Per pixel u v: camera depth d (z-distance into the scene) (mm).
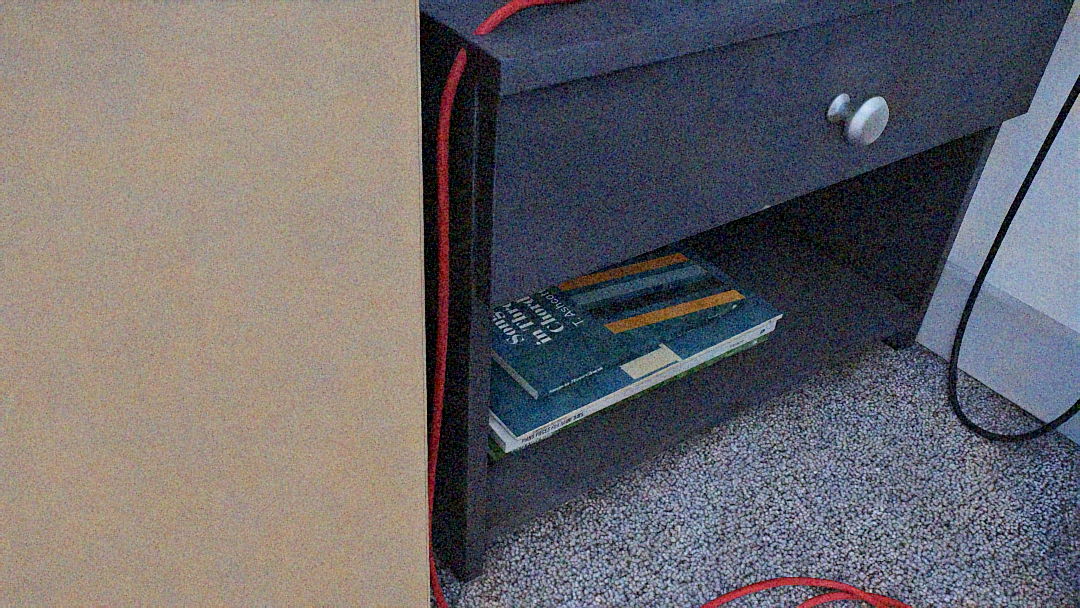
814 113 585
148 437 338
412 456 434
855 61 581
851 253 944
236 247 317
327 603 455
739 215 596
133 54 264
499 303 503
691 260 880
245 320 335
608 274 851
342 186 329
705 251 962
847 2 524
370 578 465
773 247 976
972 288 855
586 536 719
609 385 740
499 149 444
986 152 798
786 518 747
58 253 281
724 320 821
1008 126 815
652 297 826
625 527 729
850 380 893
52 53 251
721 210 581
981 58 672
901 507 764
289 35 288
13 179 263
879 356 926
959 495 779
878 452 815
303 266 338
